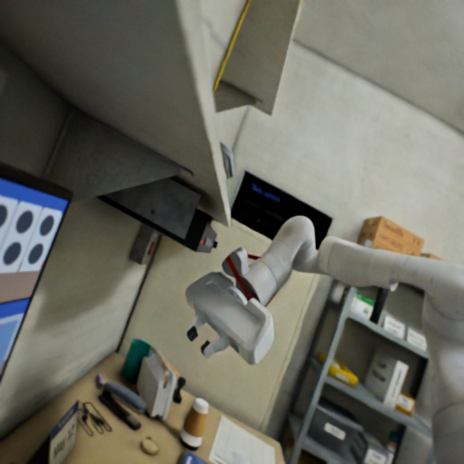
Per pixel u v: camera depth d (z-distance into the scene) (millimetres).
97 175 492
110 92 306
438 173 2522
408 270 542
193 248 618
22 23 246
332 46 2414
